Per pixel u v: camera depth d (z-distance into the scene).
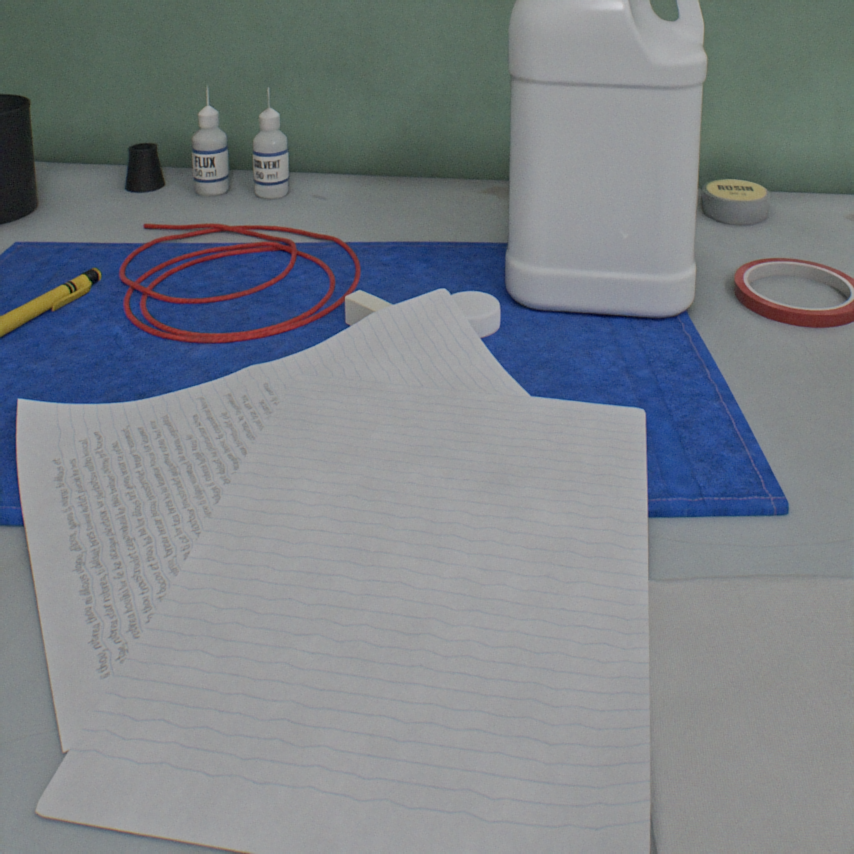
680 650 0.408
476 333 0.651
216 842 0.328
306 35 0.964
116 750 0.360
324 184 0.954
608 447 0.536
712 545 0.470
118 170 0.989
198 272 0.750
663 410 0.573
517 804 0.342
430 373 0.607
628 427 0.555
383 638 0.412
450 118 0.966
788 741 0.367
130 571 0.447
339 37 0.962
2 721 0.373
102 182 0.955
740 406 0.585
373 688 0.388
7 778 0.351
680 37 0.682
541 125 0.660
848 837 0.332
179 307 0.694
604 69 0.644
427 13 0.948
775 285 0.745
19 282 0.731
